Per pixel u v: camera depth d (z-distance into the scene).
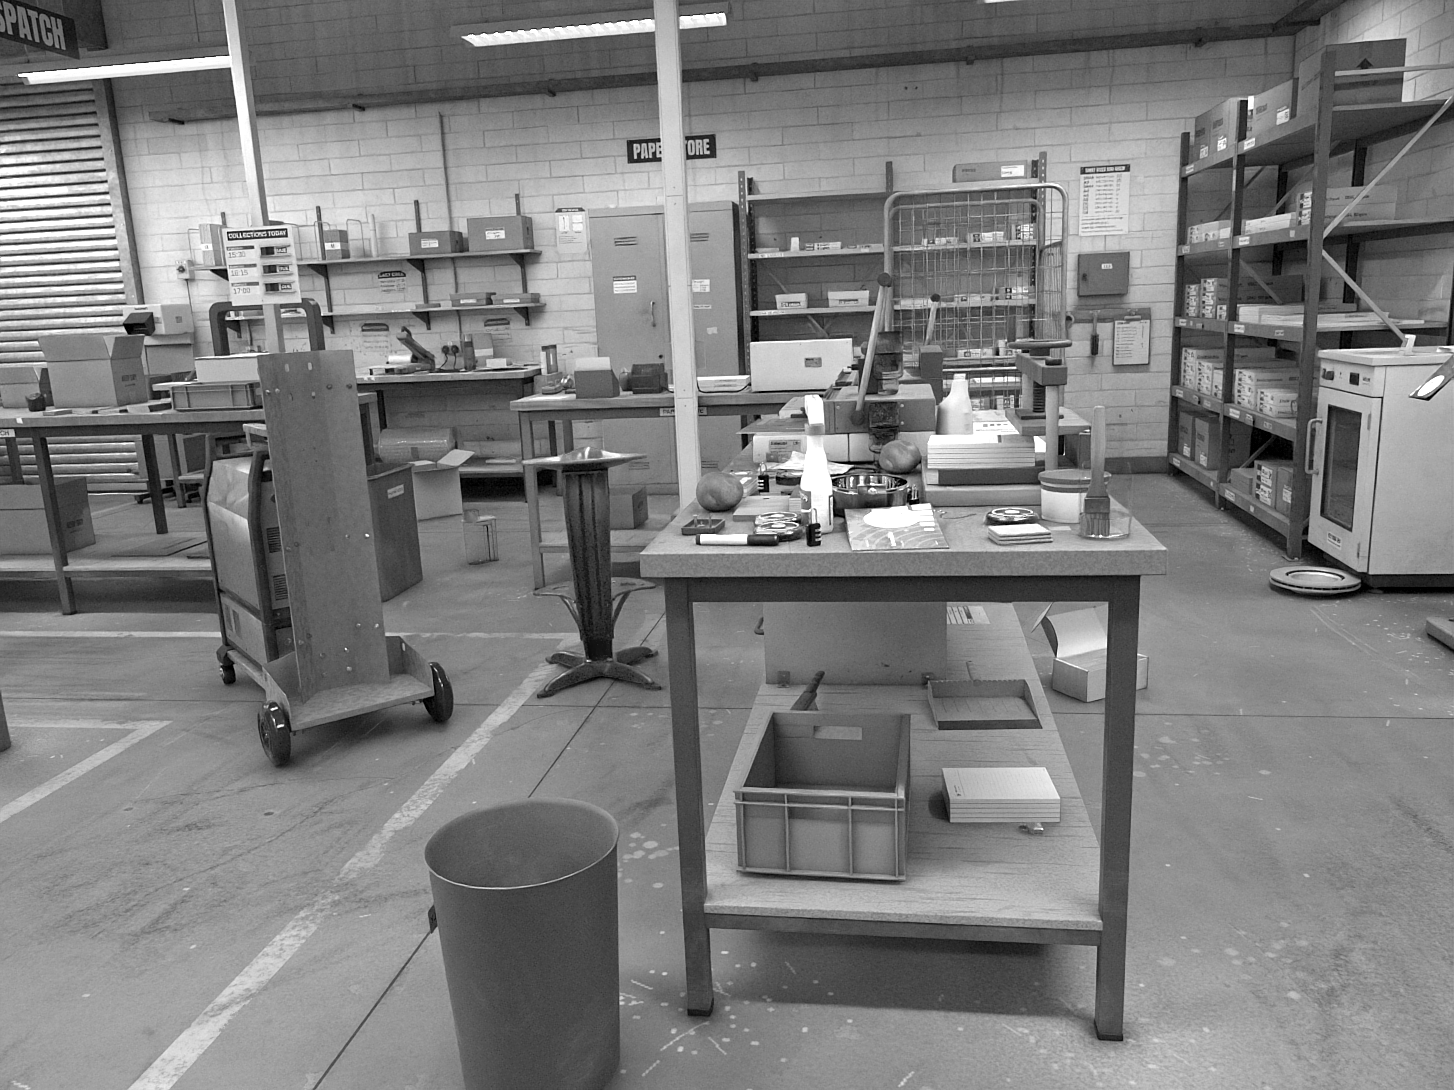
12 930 2.375
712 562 1.765
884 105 7.118
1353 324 4.797
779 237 7.399
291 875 2.556
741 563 1.758
